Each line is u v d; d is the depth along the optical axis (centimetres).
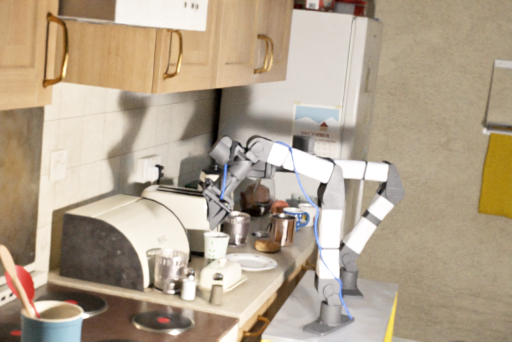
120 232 243.4
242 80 307.4
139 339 208.6
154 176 310.4
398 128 468.2
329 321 249.6
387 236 476.8
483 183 443.0
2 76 157.4
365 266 482.0
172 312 228.1
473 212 463.4
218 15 271.8
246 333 251.1
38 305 179.0
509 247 460.8
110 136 283.7
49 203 249.5
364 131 398.2
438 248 470.4
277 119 376.5
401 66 463.8
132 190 307.8
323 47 367.6
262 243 302.3
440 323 475.1
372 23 376.9
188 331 217.5
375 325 257.4
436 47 458.0
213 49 271.5
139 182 309.5
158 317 223.5
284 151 240.2
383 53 465.4
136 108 301.4
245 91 378.6
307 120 373.1
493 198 442.1
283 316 257.0
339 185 241.9
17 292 173.4
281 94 374.7
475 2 450.3
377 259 479.7
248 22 305.3
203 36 261.1
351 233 288.2
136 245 245.9
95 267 246.8
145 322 218.4
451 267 469.9
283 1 349.4
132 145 302.4
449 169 463.9
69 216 247.1
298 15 368.7
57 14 173.7
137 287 243.9
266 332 241.7
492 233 462.2
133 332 212.9
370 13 464.7
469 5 451.2
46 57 171.7
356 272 288.9
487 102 454.8
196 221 285.7
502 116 453.7
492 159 440.7
